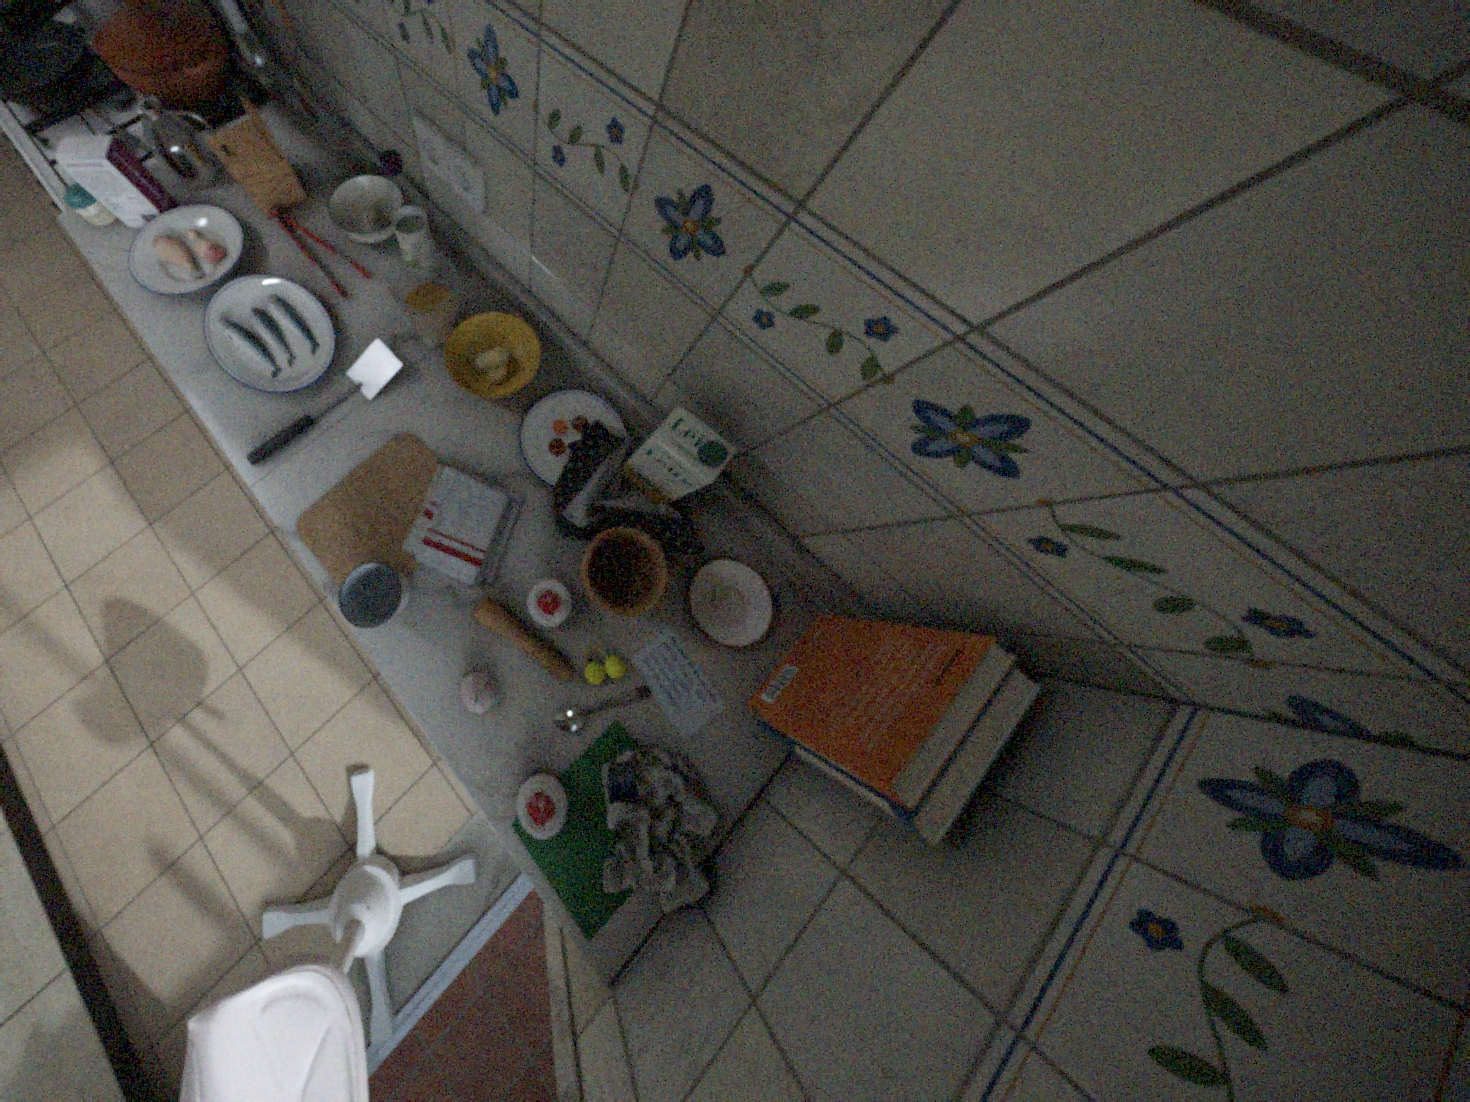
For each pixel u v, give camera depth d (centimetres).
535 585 63.2
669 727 60.5
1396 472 20.1
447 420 75.1
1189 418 24.1
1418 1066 19.6
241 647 145.4
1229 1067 22.6
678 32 31.1
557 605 60.9
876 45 23.9
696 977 46.0
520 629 61.9
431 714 61.0
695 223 40.5
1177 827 30.1
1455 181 15.2
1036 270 24.9
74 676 142.7
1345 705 27.1
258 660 144.1
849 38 24.5
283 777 133.8
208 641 146.0
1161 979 26.0
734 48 29.1
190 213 85.8
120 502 161.0
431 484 70.7
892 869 40.6
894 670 46.8
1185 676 33.4
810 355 40.4
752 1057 37.3
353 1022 78.0
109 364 179.2
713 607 64.9
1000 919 32.9
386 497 70.5
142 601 150.0
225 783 133.3
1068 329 25.5
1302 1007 22.5
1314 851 25.6
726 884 51.8
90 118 104.4
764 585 64.9
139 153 100.7
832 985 37.2
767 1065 36.2
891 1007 33.5
